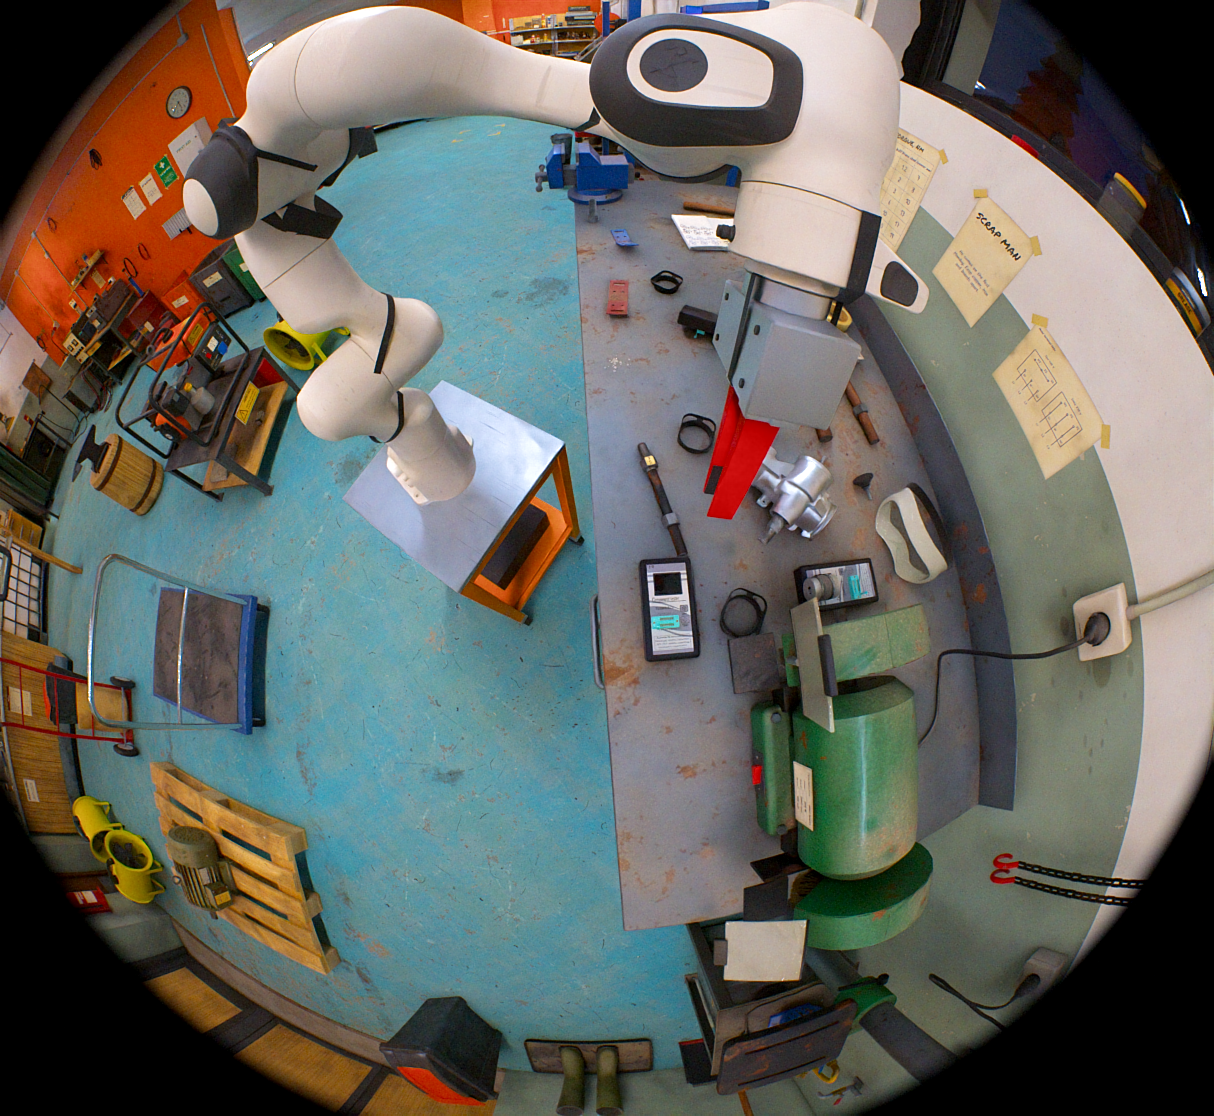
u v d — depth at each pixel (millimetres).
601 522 545
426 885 910
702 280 765
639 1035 562
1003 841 245
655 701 451
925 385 550
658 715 443
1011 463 394
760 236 167
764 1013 339
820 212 140
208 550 1414
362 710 1183
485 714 1203
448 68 141
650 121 128
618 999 686
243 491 1548
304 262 300
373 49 98
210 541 1434
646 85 112
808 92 99
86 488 1608
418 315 467
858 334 716
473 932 831
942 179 357
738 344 220
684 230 830
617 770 416
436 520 747
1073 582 268
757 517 546
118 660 1082
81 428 2005
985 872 243
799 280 177
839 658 276
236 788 959
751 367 198
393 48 105
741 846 365
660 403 625
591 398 629
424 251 2295
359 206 2862
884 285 163
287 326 1511
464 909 877
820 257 156
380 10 78
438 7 2597
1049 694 275
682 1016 615
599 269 777
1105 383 190
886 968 304
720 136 128
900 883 183
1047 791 207
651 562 496
